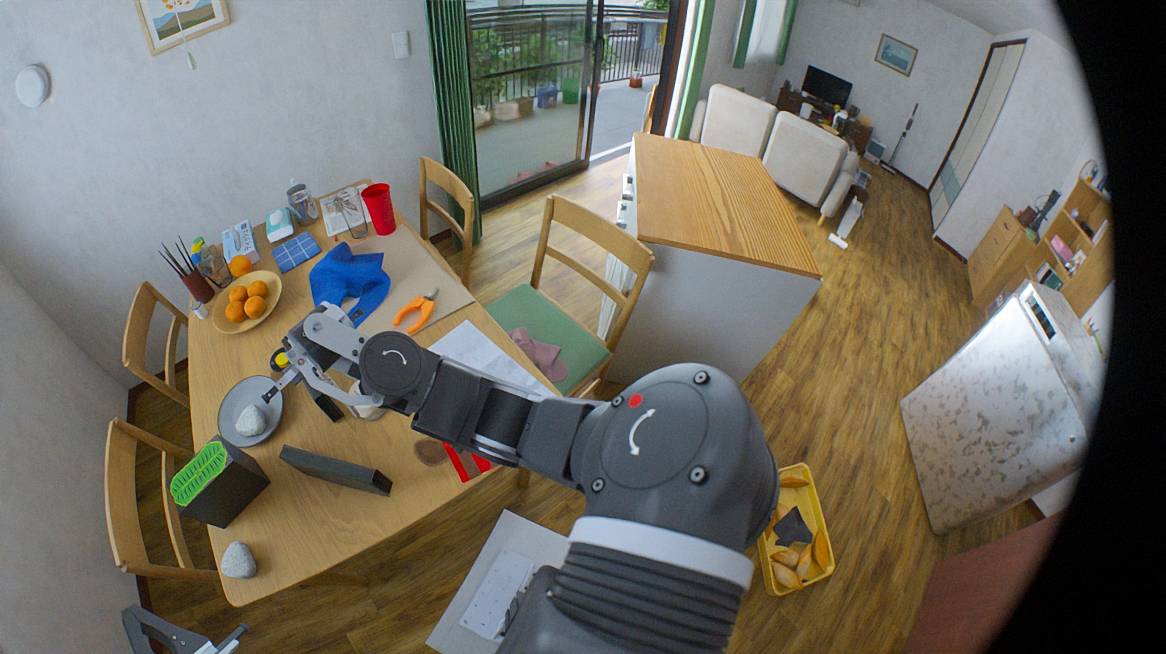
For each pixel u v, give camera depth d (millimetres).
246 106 1147
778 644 583
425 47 1444
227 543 469
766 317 955
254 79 1108
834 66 3231
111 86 760
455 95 1487
